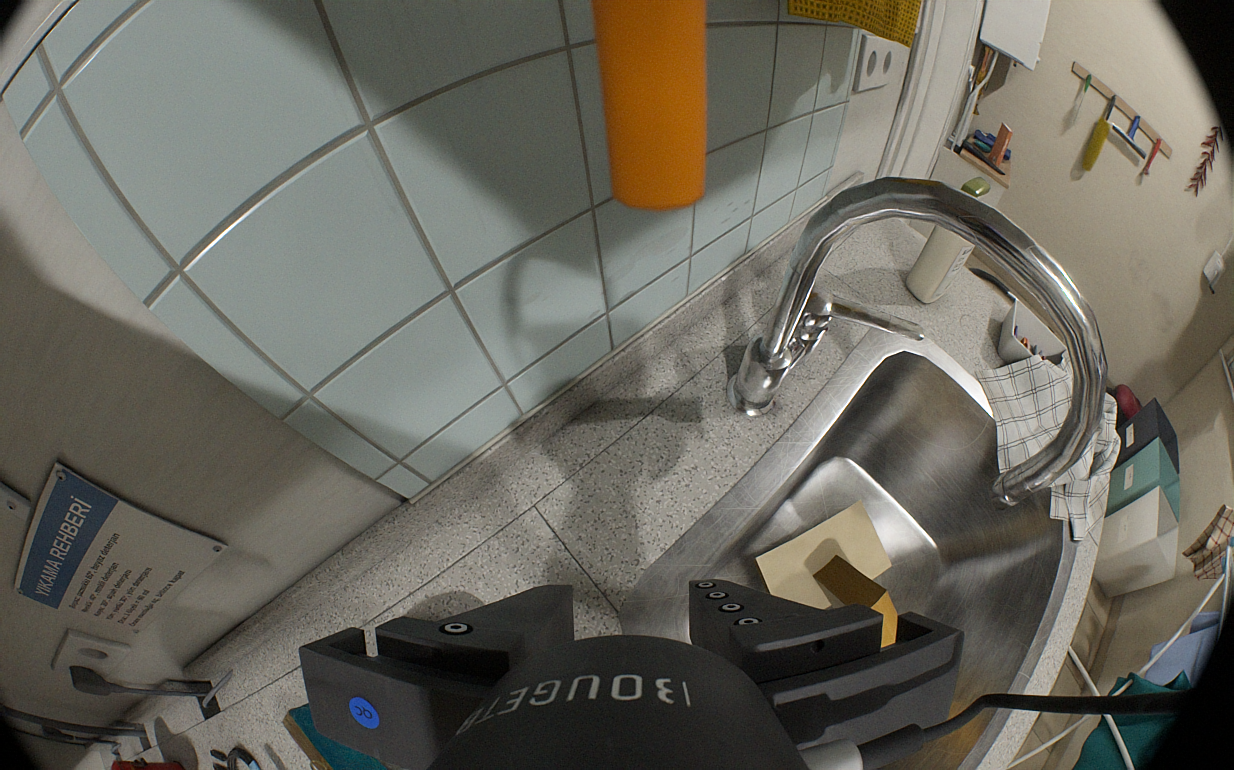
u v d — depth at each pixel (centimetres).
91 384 7.6
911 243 45.8
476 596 29.2
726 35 18.2
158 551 13.6
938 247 33.0
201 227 9.2
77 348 6.5
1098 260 75.8
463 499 33.8
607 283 28.5
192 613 18.5
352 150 12.0
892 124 49.5
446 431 27.4
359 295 16.5
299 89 8.9
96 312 6.9
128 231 6.6
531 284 23.7
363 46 9.3
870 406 44.9
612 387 38.3
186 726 17.0
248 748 18.1
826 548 42.5
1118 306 70.1
